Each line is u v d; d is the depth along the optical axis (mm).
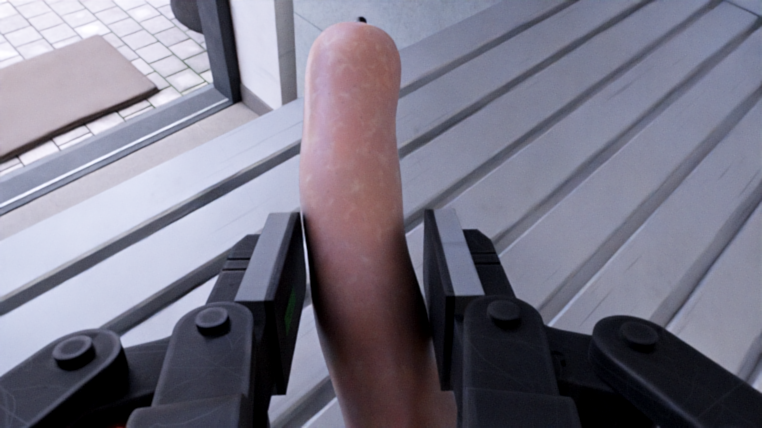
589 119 355
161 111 1605
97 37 1779
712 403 63
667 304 279
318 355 230
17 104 1549
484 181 308
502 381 67
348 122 116
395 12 976
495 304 79
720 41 440
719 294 272
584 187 313
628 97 376
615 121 357
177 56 1797
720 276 280
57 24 1845
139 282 245
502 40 423
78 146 1483
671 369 68
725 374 67
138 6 1967
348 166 112
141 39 1834
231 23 1466
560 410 56
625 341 72
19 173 1401
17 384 67
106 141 1503
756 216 311
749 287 277
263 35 1375
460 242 102
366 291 104
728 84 399
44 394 66
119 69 1681
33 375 69
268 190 288
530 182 311
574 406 56
